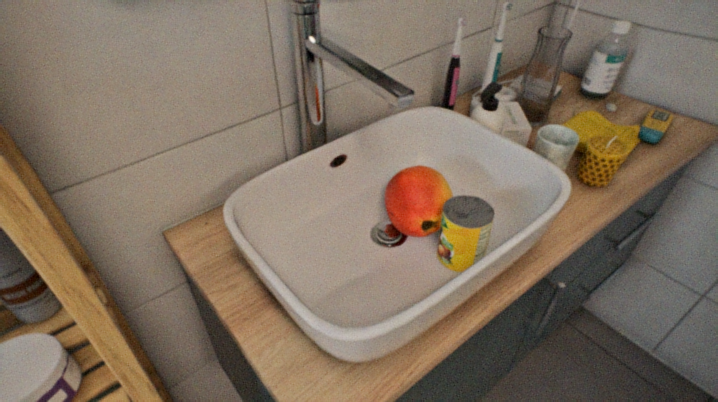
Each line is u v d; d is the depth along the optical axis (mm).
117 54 624
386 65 960
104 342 484
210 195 851
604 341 1516
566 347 1499
